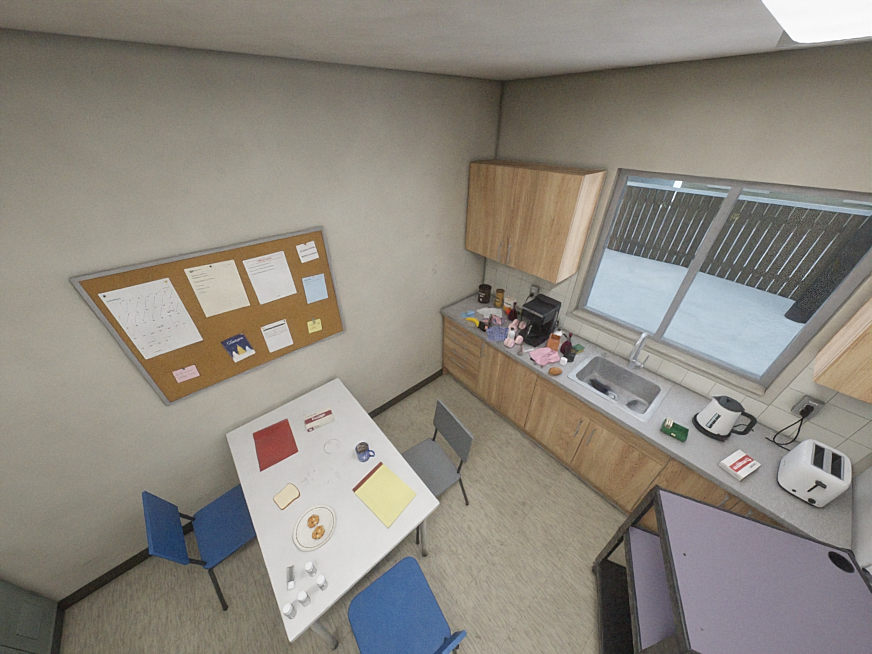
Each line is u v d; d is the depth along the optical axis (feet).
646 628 4.128
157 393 5.350
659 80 5.258
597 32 3.258
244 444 6.237
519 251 7.585
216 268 5.083
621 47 3.948
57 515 5.153
